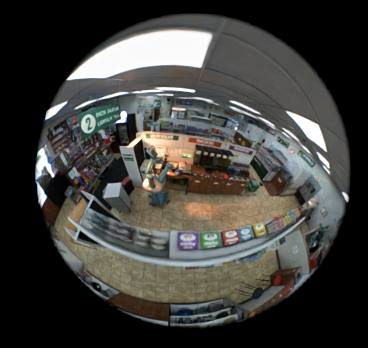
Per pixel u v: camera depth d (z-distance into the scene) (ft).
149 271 3.565
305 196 9.212
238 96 4.335
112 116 2.727
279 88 1.056
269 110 3.961
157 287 2.618
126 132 11.480
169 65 1.582
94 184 7.068
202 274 4.073
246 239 2.434
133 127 12.361
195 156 7.751
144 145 7.813
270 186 13.573
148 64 1.314
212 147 8.082
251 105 5.476
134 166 7.231
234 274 3.919
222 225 7.734
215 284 3.311
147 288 2.298
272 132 20.087
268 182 14.403
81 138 6.625
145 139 7.406
